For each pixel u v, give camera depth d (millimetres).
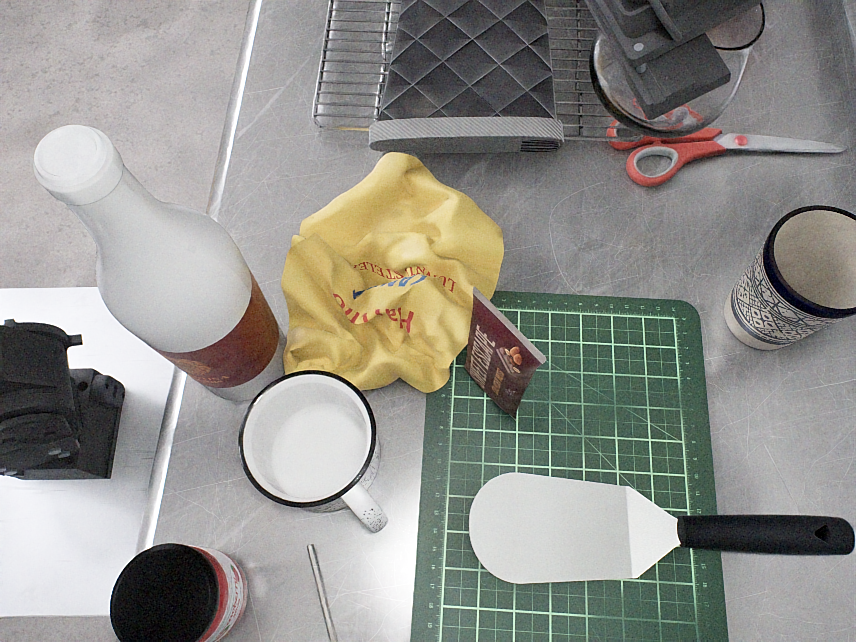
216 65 1790
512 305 565
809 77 650
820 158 617
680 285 573
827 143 614
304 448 521
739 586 487
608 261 582
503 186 611
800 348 551
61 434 577
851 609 480
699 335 553
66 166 291
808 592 485
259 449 478
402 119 589
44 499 679
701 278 575
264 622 482
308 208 605
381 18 684
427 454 521
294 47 672
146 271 353
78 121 1730
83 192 292
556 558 478
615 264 581
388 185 551
